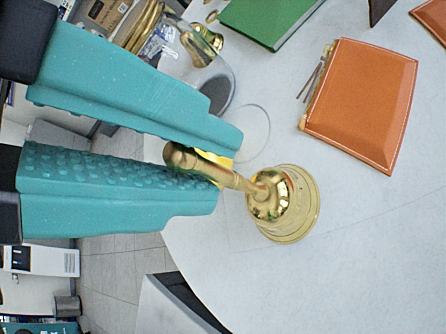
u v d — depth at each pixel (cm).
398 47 11.9
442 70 8.9
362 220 12.3
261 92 20.4
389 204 11.2
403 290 9.0
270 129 18.9
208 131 6.0
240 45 24.1
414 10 10.3
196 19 33.5
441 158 8.9
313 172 15.5
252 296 16.1
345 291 11.8
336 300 12.0
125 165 5.6
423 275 8.3
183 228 22.9
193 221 22.2
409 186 10.4
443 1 7.4
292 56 18.9
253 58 22.2
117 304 119.9
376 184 12.2
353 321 10.7
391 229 10.8
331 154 14.9
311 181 14.9
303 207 13.4
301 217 13.6
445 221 8.0
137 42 12.7
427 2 9.1
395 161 11.3
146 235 111.4
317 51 17.2
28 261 130.7
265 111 19.6
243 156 20.1
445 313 6.1
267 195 12.1
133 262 115.0
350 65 14.2
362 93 13.3
